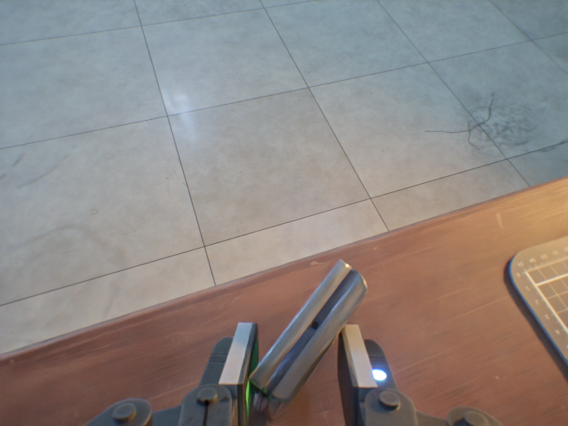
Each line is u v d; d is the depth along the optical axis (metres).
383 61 1.734
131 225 1.221
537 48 1.854
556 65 1.794
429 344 0.233
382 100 1.600
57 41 1.657
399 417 0.089
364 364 0.111
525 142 1.524
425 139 1.499
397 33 1.851
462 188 1.384
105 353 0.219
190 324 0.230
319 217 1.281
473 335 0.238
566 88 1.712
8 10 1.742
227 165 1.371
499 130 1.550
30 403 0.204
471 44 1.840
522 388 0.224
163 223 1.232
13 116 1.423
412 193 1.358
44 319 1.055
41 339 1.028
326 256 0.260
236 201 1.293
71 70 1.571
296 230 1.250
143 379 0.213
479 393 0.221
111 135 1.408
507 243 0.274
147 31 1.735
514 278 0.257
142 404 0.093
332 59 1.719
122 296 1.100
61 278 1.117
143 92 1.533
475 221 0.282
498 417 0.215
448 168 1.429
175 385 0.213
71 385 0.210
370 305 0.244
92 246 1.175
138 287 1.117
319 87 1.617
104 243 1.183
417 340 0.234
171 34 1.735
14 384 0.208
